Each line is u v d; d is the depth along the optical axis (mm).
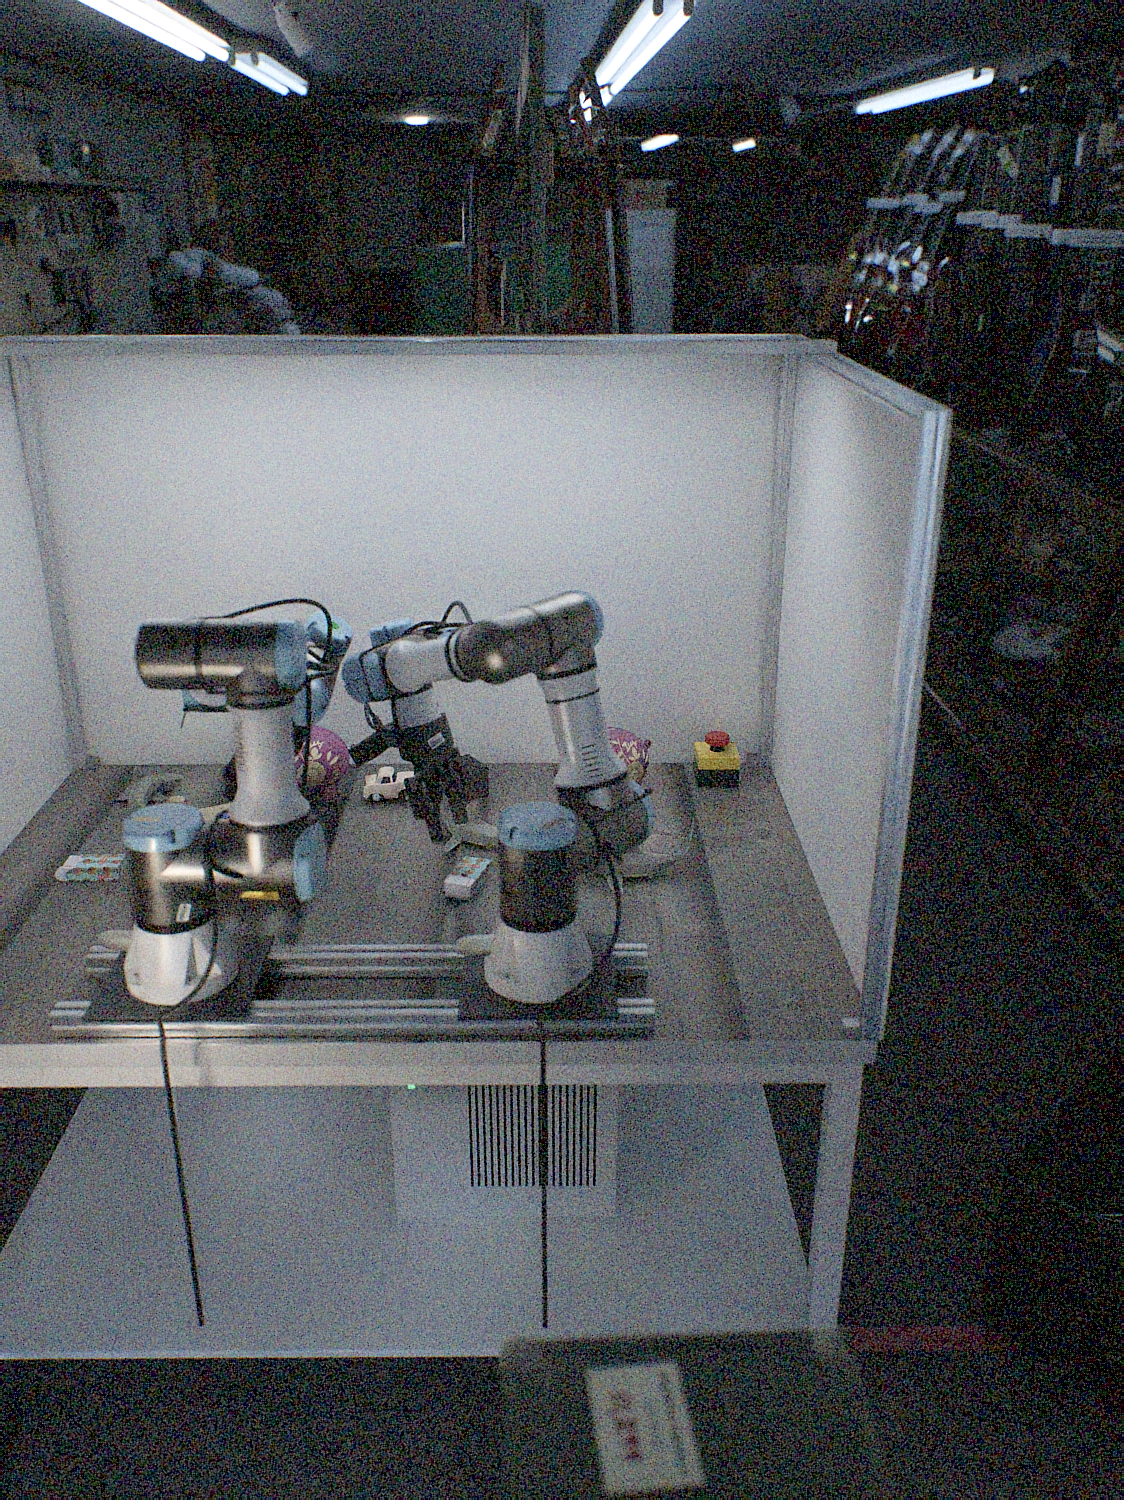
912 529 1258
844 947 1650
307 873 1442
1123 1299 1860
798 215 9150
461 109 7722
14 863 1885
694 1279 1831
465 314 2264
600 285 2684
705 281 11898
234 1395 1925
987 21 4148
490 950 1513
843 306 6520
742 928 1712
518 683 2168
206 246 8046
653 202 7729
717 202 11164
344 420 2002
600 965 1446
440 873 1855
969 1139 2452
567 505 2055
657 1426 823
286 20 3369
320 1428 1872
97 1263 1860
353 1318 1767
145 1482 1793
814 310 7117
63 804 2072
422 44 4702
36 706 2043
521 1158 1900
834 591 1702
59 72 5451
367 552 2082
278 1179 2021
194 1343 1729
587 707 1516
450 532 2070
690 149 15666
